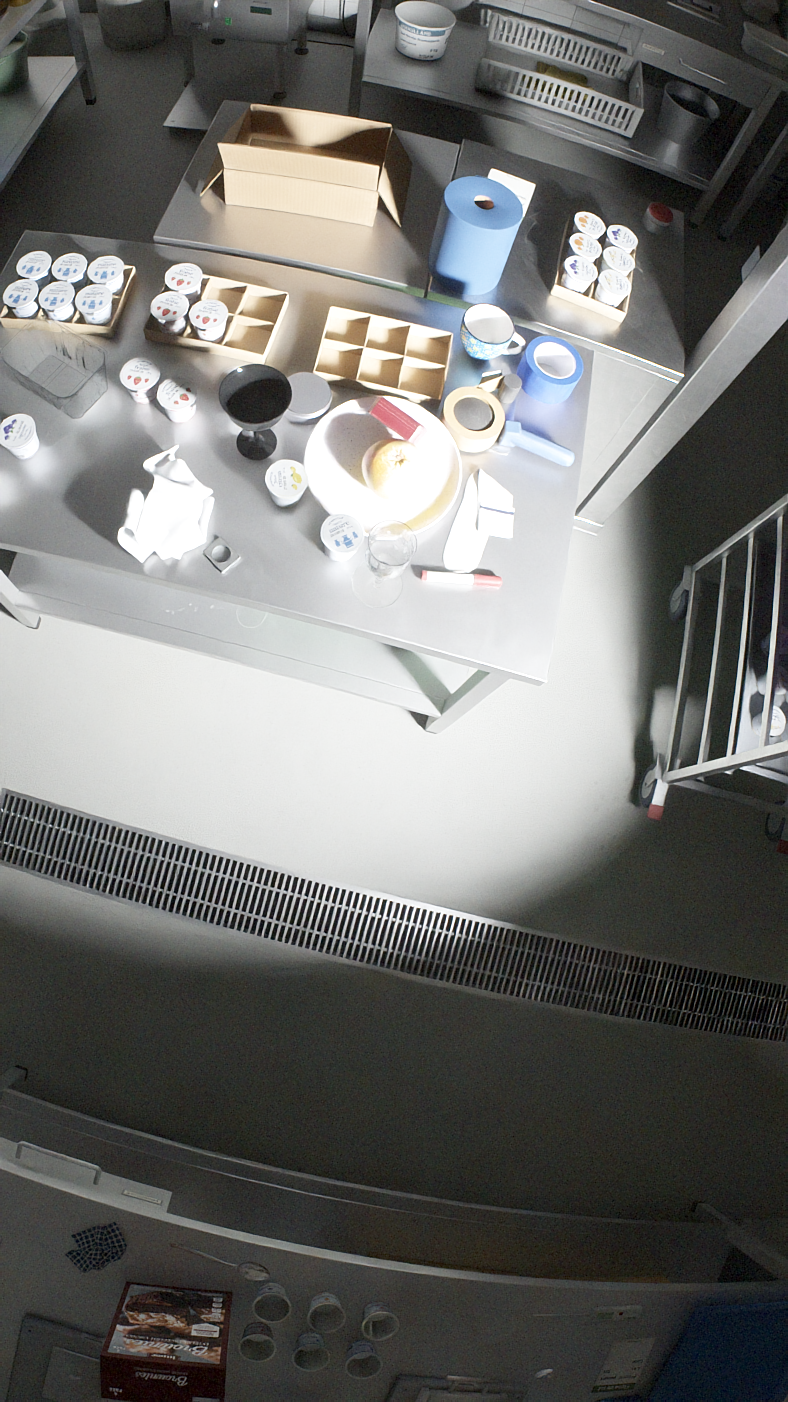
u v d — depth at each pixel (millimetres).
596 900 2168
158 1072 2094
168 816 2201
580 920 2160
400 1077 2094
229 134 1523
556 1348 1274
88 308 1420
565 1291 1297
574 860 2185
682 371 1489
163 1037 2109
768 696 1632
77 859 2300
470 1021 2118
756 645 1816
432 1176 2047
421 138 1586
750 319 1253
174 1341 1099
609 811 2206
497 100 2349
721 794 2043
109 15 2486
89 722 2239
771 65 1666
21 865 2206
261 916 2162
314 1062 2101
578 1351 1271
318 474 1427
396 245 1526
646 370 1519
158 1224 1327
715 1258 1755
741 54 1672
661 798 2088
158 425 1454
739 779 2221
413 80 2359
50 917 2157
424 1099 2084
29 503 1430
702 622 2294
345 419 1438
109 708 2245
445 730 2240
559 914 2162
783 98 2212
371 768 2223
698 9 1692
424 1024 2117
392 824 2200
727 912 2160
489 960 2145
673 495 2359
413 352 1480
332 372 1471
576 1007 2141
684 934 2151
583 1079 2088
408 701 1998
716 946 2144
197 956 2144
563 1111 2074
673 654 2278
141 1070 2094
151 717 2242
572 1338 1277
